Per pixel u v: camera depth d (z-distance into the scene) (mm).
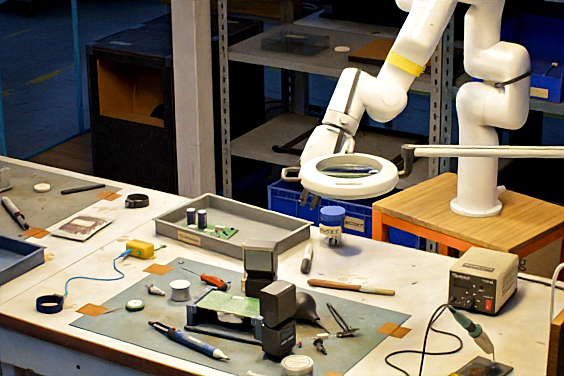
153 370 2695
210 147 4829
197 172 4804
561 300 2913
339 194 2570
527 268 4418
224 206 3386
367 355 2699
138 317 2861
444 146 2621
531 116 5223
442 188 3417
